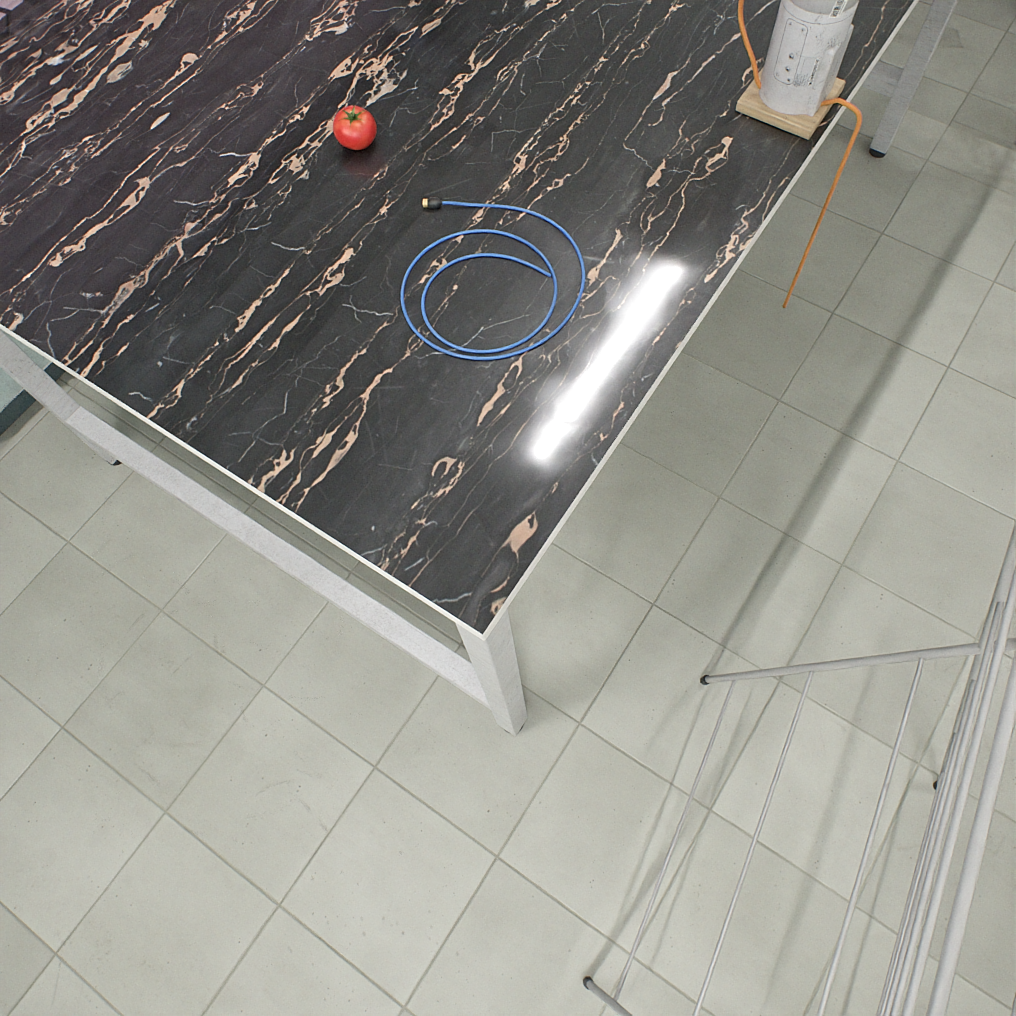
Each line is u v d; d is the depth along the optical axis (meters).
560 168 1.100
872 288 2.036
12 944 1.517
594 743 1.620
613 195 1.077
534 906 1.507
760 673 1.444
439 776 1.607
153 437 1.947
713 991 1.440
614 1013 1.433
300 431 0.951
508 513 0.898
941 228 2.103
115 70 1.215
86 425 1.706
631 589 1.746
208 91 1.189
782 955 1.459
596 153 1.108
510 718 1.417
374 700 1.672
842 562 1.752
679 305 1.001
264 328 1.013
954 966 0.329
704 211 1.059
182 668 1.716
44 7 1.281
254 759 1.635
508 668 1.142
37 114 1.184
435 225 1.069
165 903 1.535
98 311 1.034
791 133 1.108
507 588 0.863
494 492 0.909
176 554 1.822
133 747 1.654
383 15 1.240
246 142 1.144
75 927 1.526
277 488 0.922
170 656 1.728
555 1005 1.442
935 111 2.268
